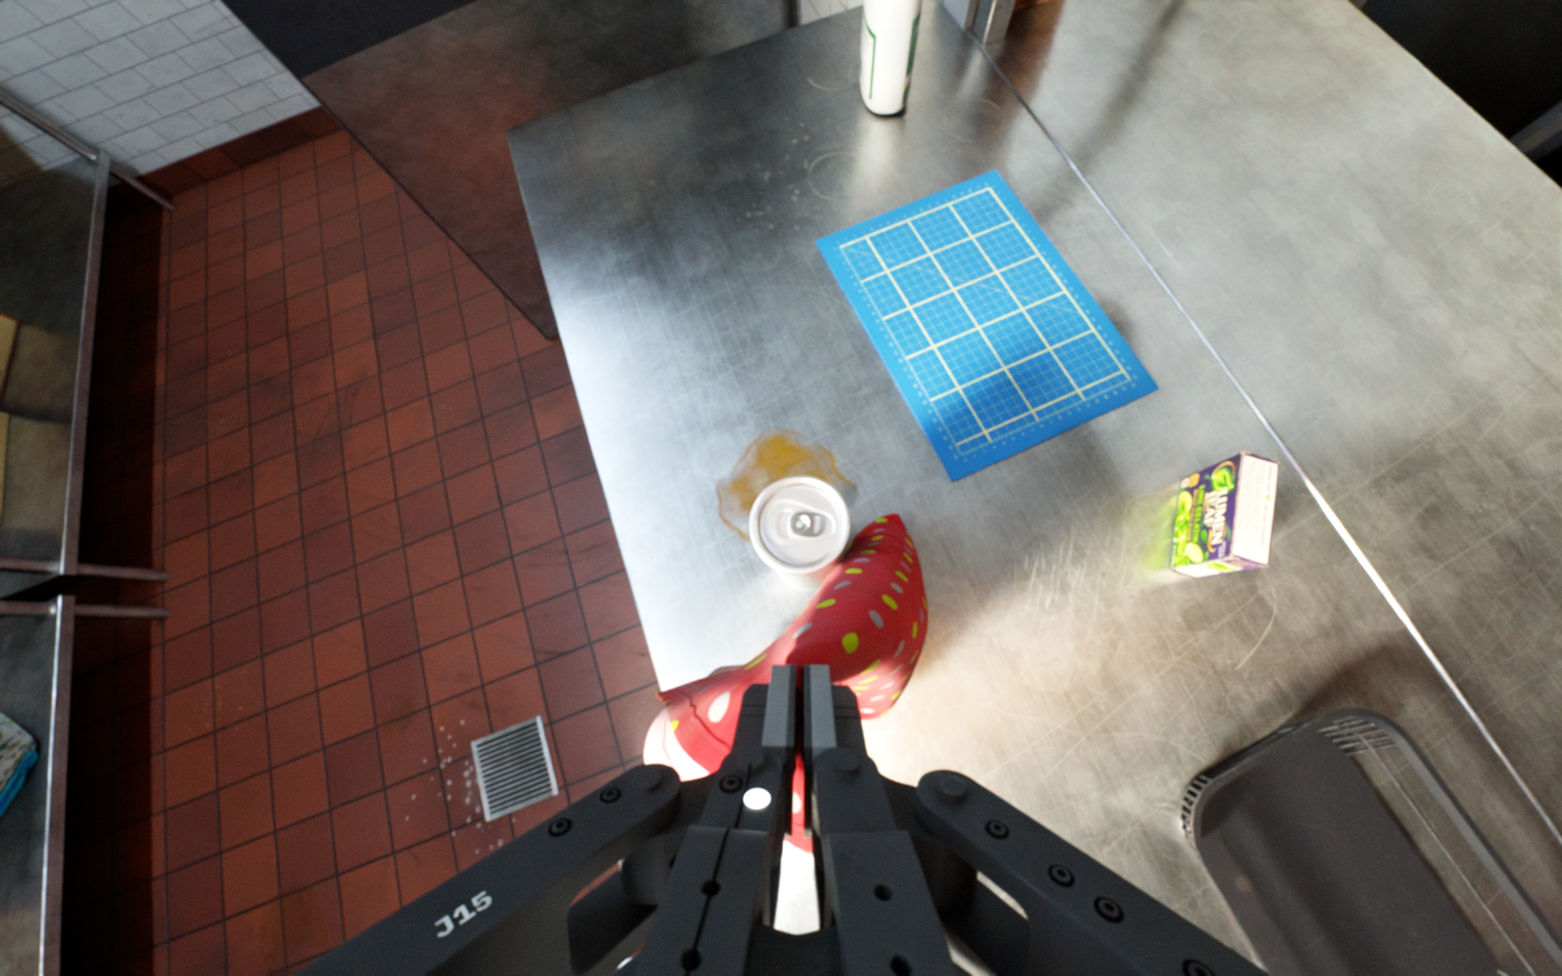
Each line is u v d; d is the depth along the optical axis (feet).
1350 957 1.109
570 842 0.252
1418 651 1.287
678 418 1.633
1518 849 1.150
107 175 5.757
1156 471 1.474
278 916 4.041
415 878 4.058
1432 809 1.186
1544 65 3.603
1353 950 1.112
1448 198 1.668
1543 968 1.083
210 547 5.054
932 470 1.524
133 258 6.335
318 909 4.037
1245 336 1.575
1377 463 1.433
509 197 3.888
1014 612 1.392
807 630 0.551
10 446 4.620
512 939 0.216
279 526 5.063
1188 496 1.399
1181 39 1.958
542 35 3.105
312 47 2.664
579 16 3.110
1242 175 1.751
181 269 6.206
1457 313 1.547
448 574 4.786
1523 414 1.441
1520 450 1.412
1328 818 1.188
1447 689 1.256
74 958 4.049
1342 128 1.782
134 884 4.184
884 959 0.183
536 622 4.595
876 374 1.627
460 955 0.199
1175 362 1.567
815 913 1.224
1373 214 1.670
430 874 4.059
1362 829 1.176
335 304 5.837
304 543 4.988
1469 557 1.342
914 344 1.636
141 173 6.314
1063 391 1.554
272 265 6.097
